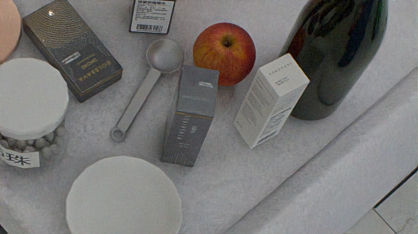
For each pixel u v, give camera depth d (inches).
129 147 32.65
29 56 33.78
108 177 31.60
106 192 31.62
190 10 34.89
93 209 31.38
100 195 31.55
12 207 31.81
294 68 28.61
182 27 34.58
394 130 32.99
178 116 28.29
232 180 32.38
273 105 28.97
